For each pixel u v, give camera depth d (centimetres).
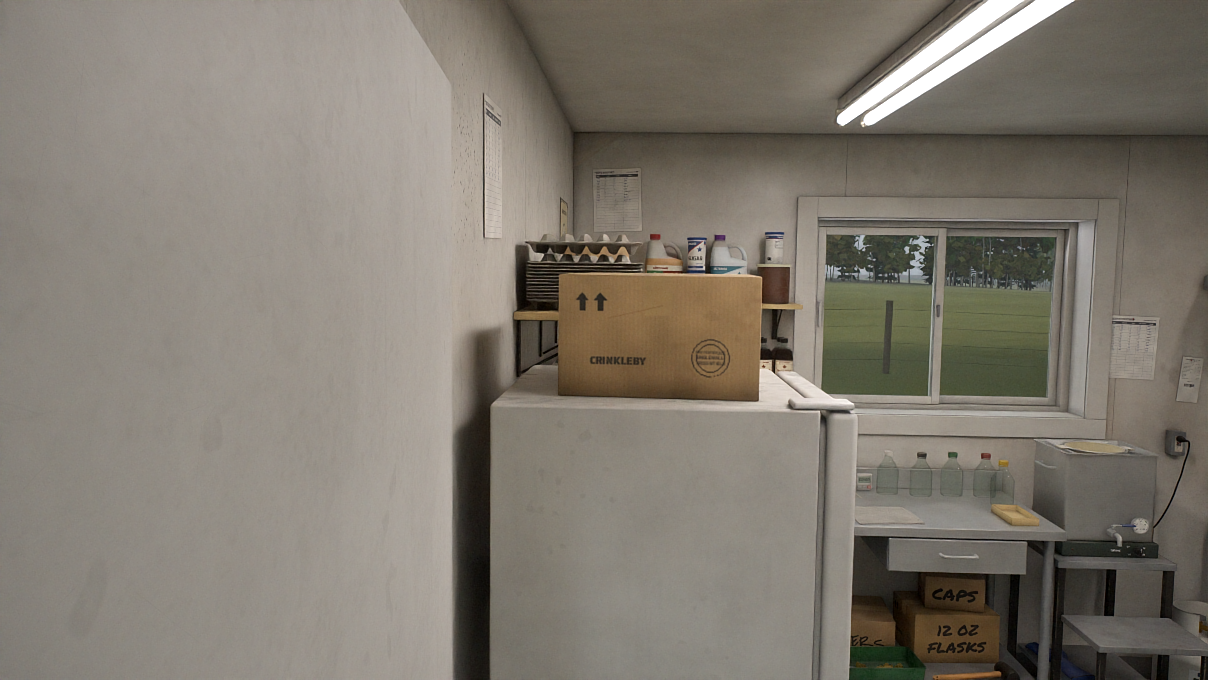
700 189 402.6
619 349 160.0
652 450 151.0
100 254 23.6
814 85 293.0
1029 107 328.6
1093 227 398.2
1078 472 364.7
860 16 212.4
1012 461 407.3
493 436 151.8
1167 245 396.9
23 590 20.4
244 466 34.3
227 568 32.7
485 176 177.3
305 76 42.0
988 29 222.8
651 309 158.8
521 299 235.7
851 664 375.6
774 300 387.4
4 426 19.6
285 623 39.7
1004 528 347.7
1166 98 309.4
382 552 61.0
